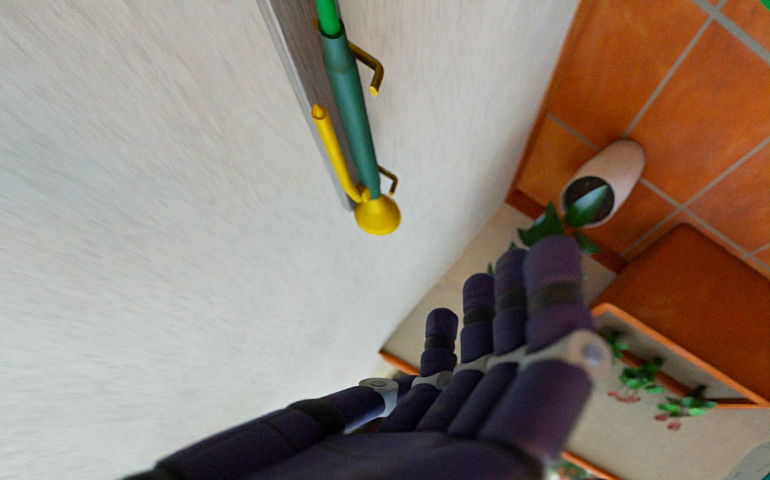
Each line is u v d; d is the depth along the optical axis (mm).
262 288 416
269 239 367
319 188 374
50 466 341
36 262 216
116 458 417
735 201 788
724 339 951
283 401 747
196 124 234
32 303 229
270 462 66
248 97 249
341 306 643
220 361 451
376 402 107
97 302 264
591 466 1248
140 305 297
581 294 57
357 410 100
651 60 624
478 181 772
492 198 964
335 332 711
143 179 231
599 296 1102
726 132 671
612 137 790
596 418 1246
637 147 771
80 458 368
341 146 339
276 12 214
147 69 194
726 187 769
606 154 771
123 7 171
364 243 544
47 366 268
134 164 221
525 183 1053
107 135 200
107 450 394
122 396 354
